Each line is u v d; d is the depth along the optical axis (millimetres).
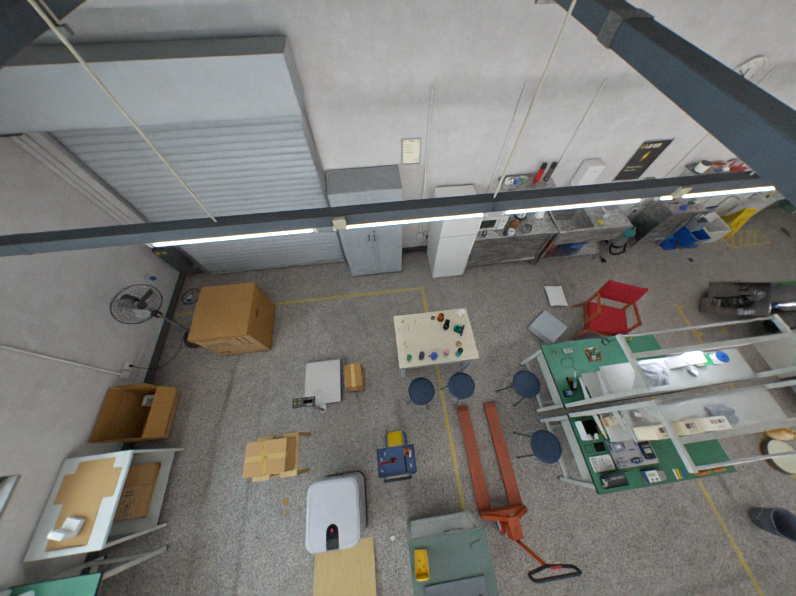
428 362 3214
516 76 2676
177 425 3536
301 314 4325
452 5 2172
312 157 3063
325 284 4602
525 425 3559
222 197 3402
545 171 3749
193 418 3577
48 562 2521
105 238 1787
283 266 4730
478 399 3714
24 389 2490
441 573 2316
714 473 2654
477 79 2655
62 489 2583
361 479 2977
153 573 2850
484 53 2478
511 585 2821
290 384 3797
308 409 3639
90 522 2466
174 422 3553
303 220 1871
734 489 3234
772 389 3801
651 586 2823
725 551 2961
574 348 3267
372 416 3602
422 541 2417
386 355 4007
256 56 2027
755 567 2899
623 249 4998
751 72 2915
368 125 2904
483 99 2824
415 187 3703
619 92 2940
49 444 2623
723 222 4924
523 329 4221
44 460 2573
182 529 3025
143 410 3571
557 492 3210
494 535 3015
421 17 2211
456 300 4466
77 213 3095
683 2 2341
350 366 3565
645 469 2664
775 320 2254
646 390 1971
